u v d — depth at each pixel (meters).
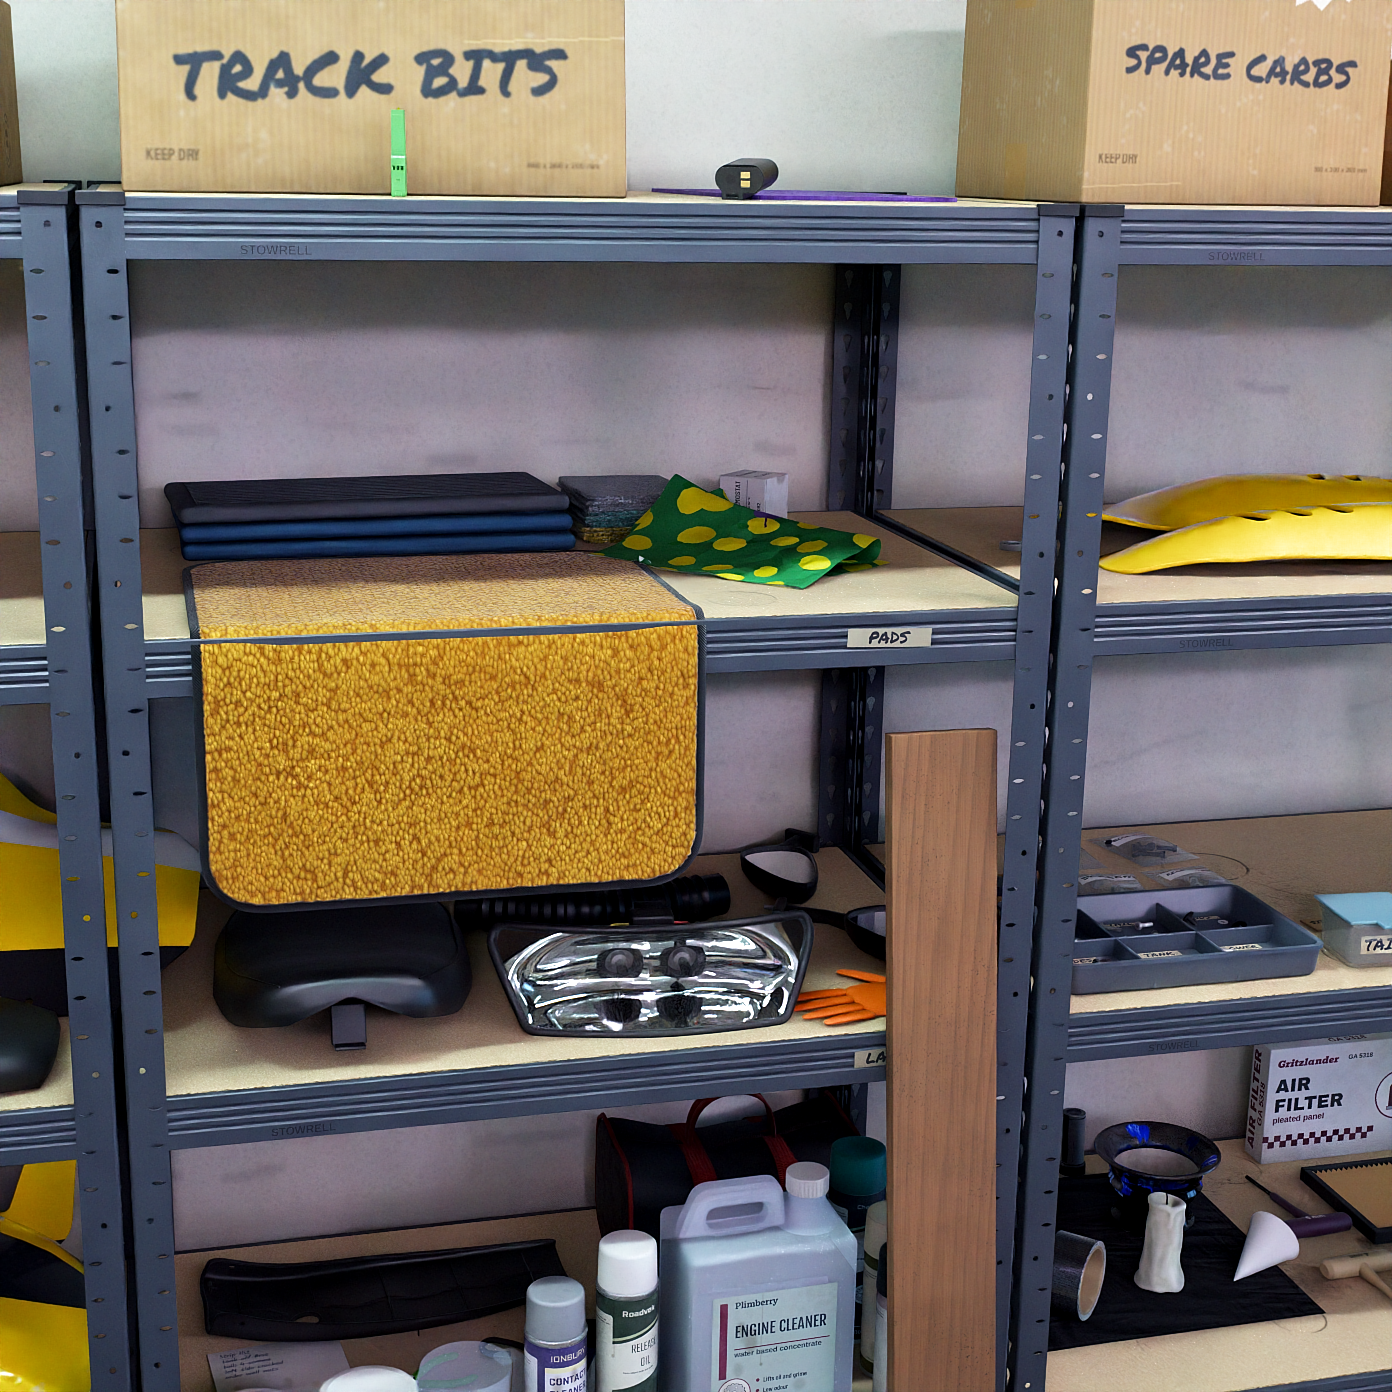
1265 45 2.170
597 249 1.866
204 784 1.888
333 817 1.925
